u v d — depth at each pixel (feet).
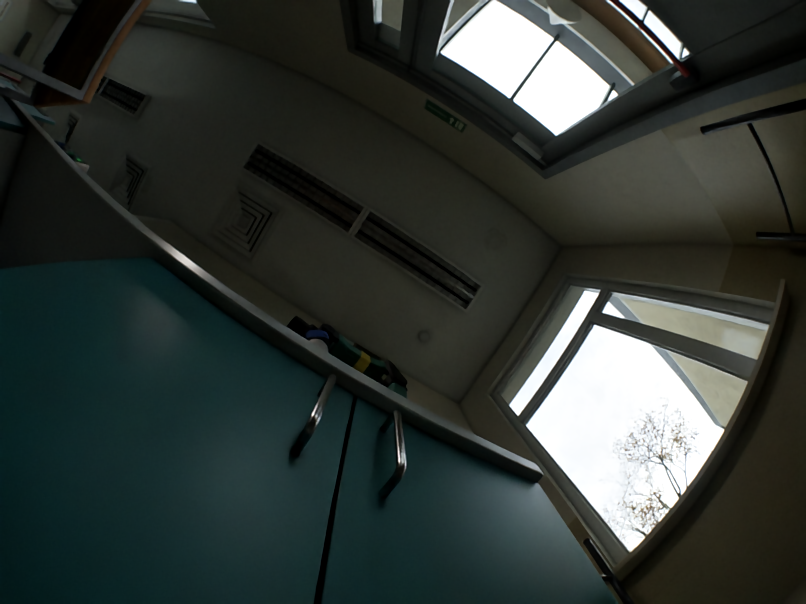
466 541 0.814
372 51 4.981
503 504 1.164
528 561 0.829
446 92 5.269
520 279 8.975
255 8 4.297
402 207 8.319
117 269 0.879
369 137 7.880
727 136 1.864
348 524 0.654
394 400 1.444
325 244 8.304
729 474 1.869
